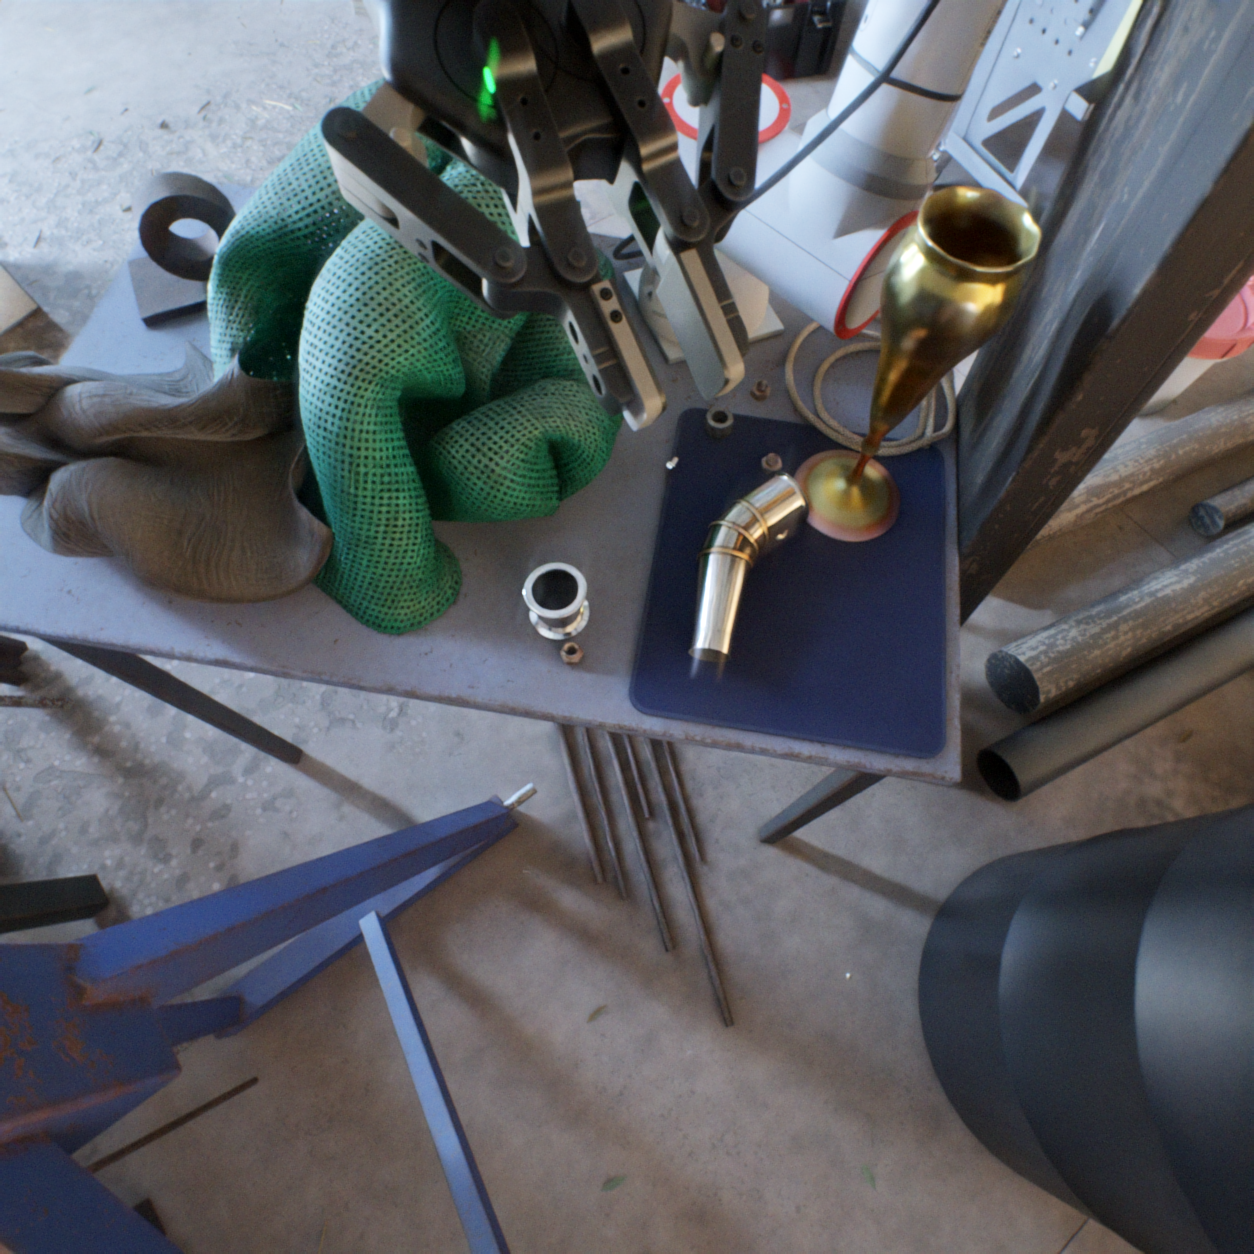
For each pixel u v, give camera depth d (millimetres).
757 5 195
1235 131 336
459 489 612
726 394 768
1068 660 1302
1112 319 442
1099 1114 736
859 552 693
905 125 519
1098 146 490
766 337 800
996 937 1001
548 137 179
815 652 650
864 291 611
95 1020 399
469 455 597
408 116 183
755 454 734
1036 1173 956
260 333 659
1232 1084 567
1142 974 693
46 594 648
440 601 653
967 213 468
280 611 650
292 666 630
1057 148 1912
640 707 624
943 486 728
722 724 620
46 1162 336
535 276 190
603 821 1286
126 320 778
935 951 1173
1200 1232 630
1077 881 897
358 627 647
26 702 1240
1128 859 836
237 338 647
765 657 646
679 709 624
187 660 643
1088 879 877
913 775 617
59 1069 354
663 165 191
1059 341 520
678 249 198
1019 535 655
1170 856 765
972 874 1267
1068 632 1330
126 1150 897
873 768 617
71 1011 387
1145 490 1522
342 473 560
